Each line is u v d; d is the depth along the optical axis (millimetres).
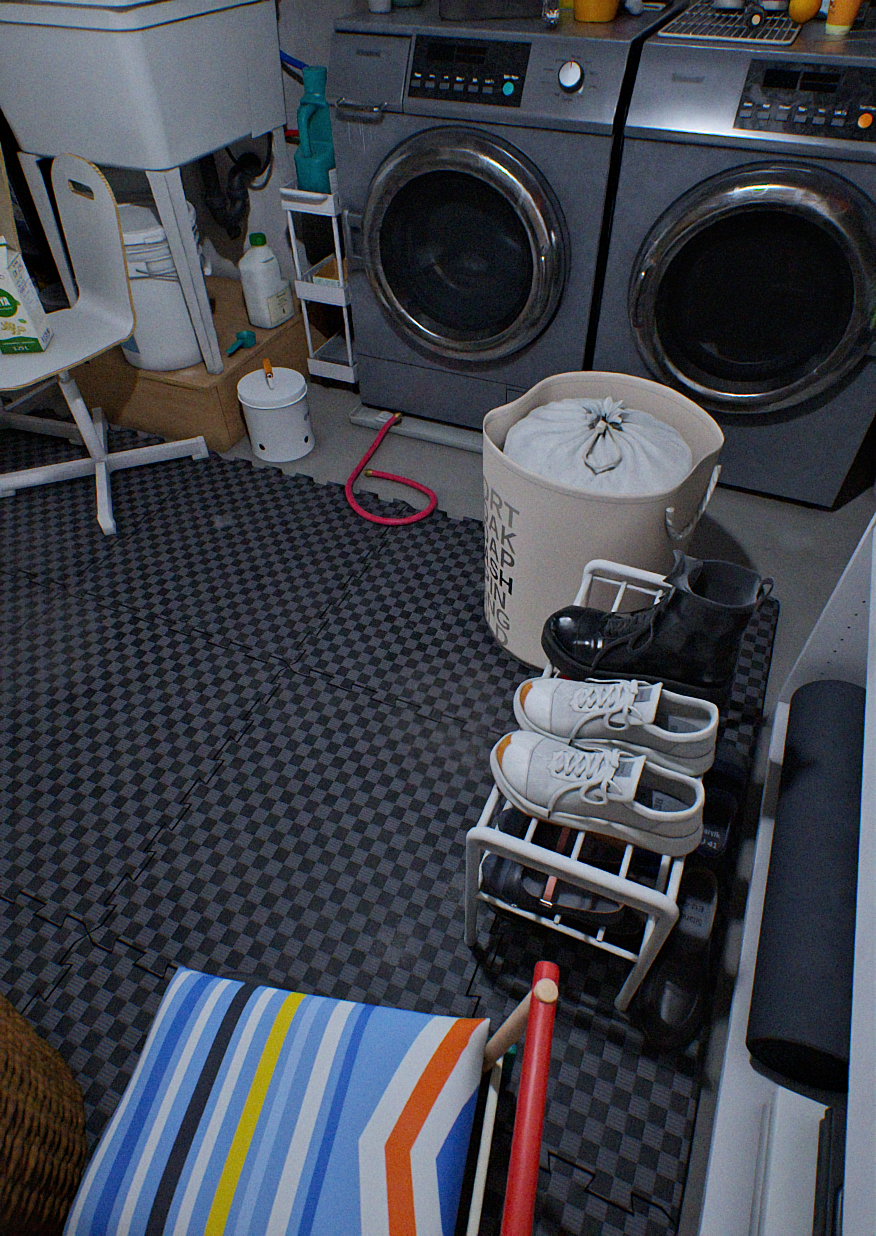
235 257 2456
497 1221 941
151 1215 753
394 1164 751
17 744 1443
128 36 1511
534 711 996
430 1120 777
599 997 1124
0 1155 757
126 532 1888
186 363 2081
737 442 1913
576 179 1636
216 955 1167
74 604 1709
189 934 1190
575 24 1600
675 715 1000
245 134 1910
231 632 1647
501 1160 985
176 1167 775
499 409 1376
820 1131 880
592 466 1245
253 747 1437
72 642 1627
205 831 1314
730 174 1523
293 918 1207
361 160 1792
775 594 1762
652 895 839
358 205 1873
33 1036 936
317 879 1253
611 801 877
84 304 1883
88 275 1820
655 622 993
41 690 1535
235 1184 757
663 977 1101
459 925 1199
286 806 1348
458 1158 777
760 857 1213
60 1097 940
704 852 1206
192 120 1727
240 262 2139
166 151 1689
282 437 2087
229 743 1443
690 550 1872
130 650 1611
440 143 1645
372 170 1798
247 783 1382
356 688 1537
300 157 1910
